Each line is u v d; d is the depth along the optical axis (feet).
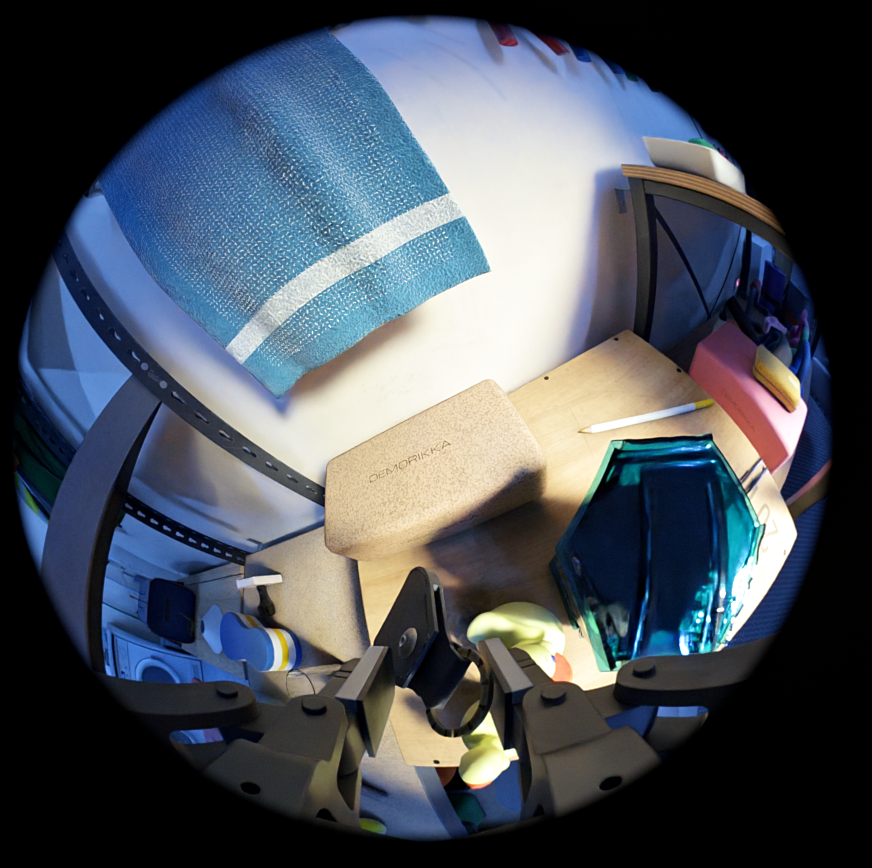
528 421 0.907
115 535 1.310
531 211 0.617
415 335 0.914
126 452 0.337
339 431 1.165
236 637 0.894
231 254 0.358
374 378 1.007
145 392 0.448
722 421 0.450
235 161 0.198
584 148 0.377
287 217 0.353
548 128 0.336
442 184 0.376
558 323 1.006
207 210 0.253
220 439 0.720
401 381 1.052
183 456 0.971
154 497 1.104
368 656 0.168
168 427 0.822
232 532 1.646
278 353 0.604
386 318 0.595
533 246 0.723
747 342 0.400
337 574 1.226
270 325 0.527
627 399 0.737
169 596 1.401
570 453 0.753
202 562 2.094
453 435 0.722
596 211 0.601
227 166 0.197
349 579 1.178
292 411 1.008
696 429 0.517
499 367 1.124
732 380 0.453
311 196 0.326
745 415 0.408
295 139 0.205
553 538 0.629
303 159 0.250
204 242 0.308
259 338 0.555
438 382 1.105
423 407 1.191
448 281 0.567
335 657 0.899
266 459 0.918
